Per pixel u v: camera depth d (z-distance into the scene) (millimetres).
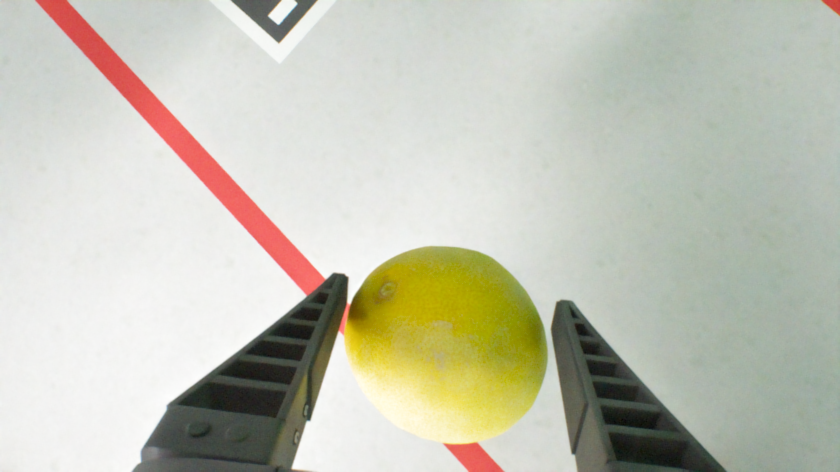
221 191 461
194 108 467
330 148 455
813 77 425
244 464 111
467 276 184
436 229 445
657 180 432
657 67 436
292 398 138
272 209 457
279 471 110
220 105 465
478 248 441
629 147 435
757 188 425
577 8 443
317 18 461
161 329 461
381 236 448
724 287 424
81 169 473
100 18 478
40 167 477
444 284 181
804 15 428
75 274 469
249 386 141
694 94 432
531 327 189
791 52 427
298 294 452
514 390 184
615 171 435
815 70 425
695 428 421
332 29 460
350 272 449
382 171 451
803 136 424
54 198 474
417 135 450
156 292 462
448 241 443
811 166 422
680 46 435
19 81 482
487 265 192
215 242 460
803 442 414
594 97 439
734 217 425
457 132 447
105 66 475
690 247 427
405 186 448
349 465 442
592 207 435
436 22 452
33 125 479
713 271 425
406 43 454
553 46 443
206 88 467
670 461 141
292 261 453
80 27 479
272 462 124
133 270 465
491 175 443
